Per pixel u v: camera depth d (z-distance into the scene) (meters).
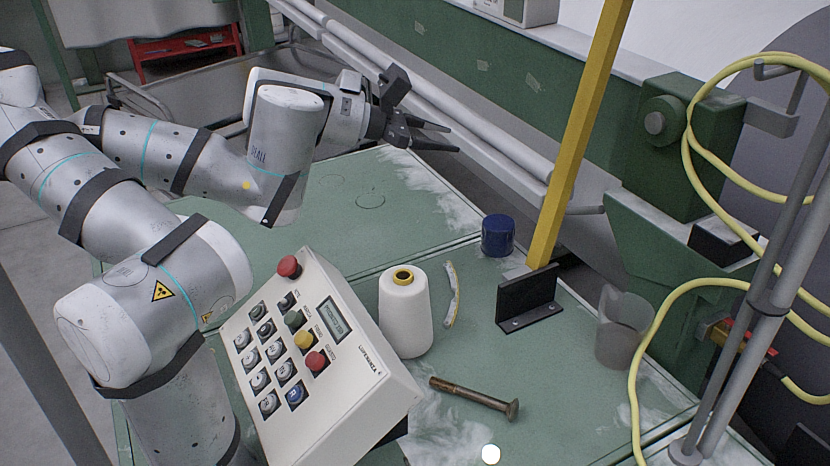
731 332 0.766
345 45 1.999
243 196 0.915
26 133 0.743
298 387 0.863
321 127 0.982
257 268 1.339
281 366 0.901
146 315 0.641
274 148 0.885
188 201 1.578
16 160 0.743
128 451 0.965
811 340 1.100
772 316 0.709
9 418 2.143
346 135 0.999
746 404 1.340
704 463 0.917
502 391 1.041
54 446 2.043
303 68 2.462
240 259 0.729
